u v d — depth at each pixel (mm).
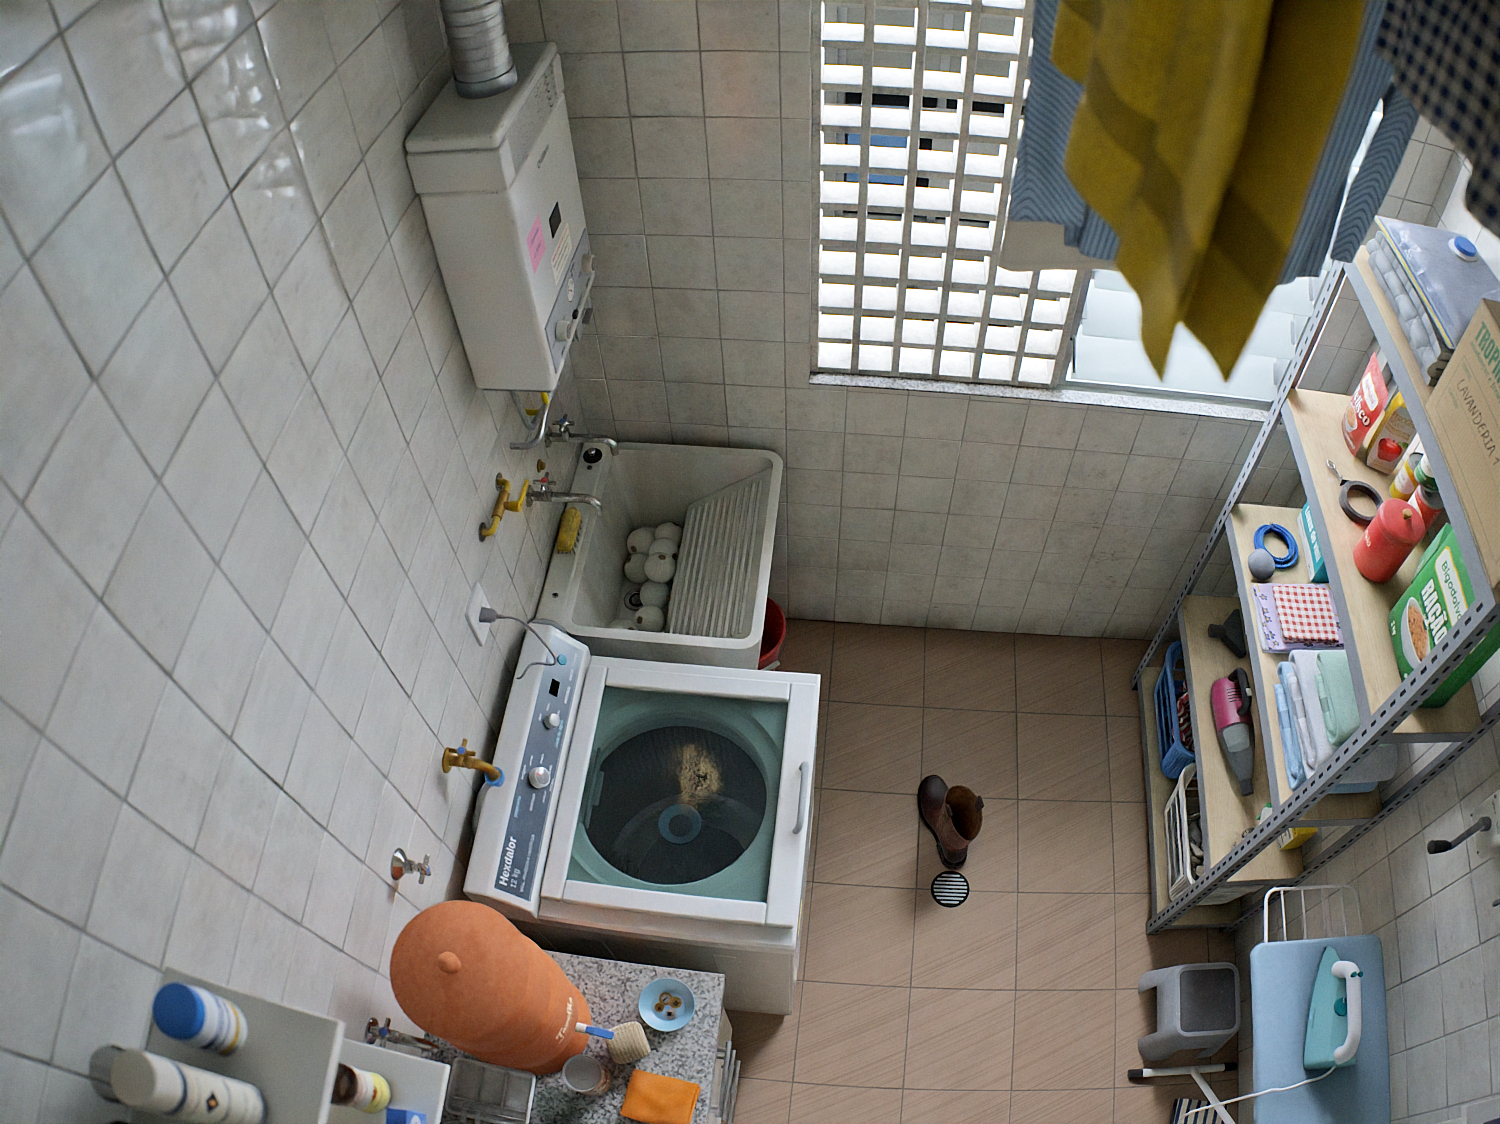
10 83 591
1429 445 1375
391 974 1299
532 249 1592
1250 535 2288
